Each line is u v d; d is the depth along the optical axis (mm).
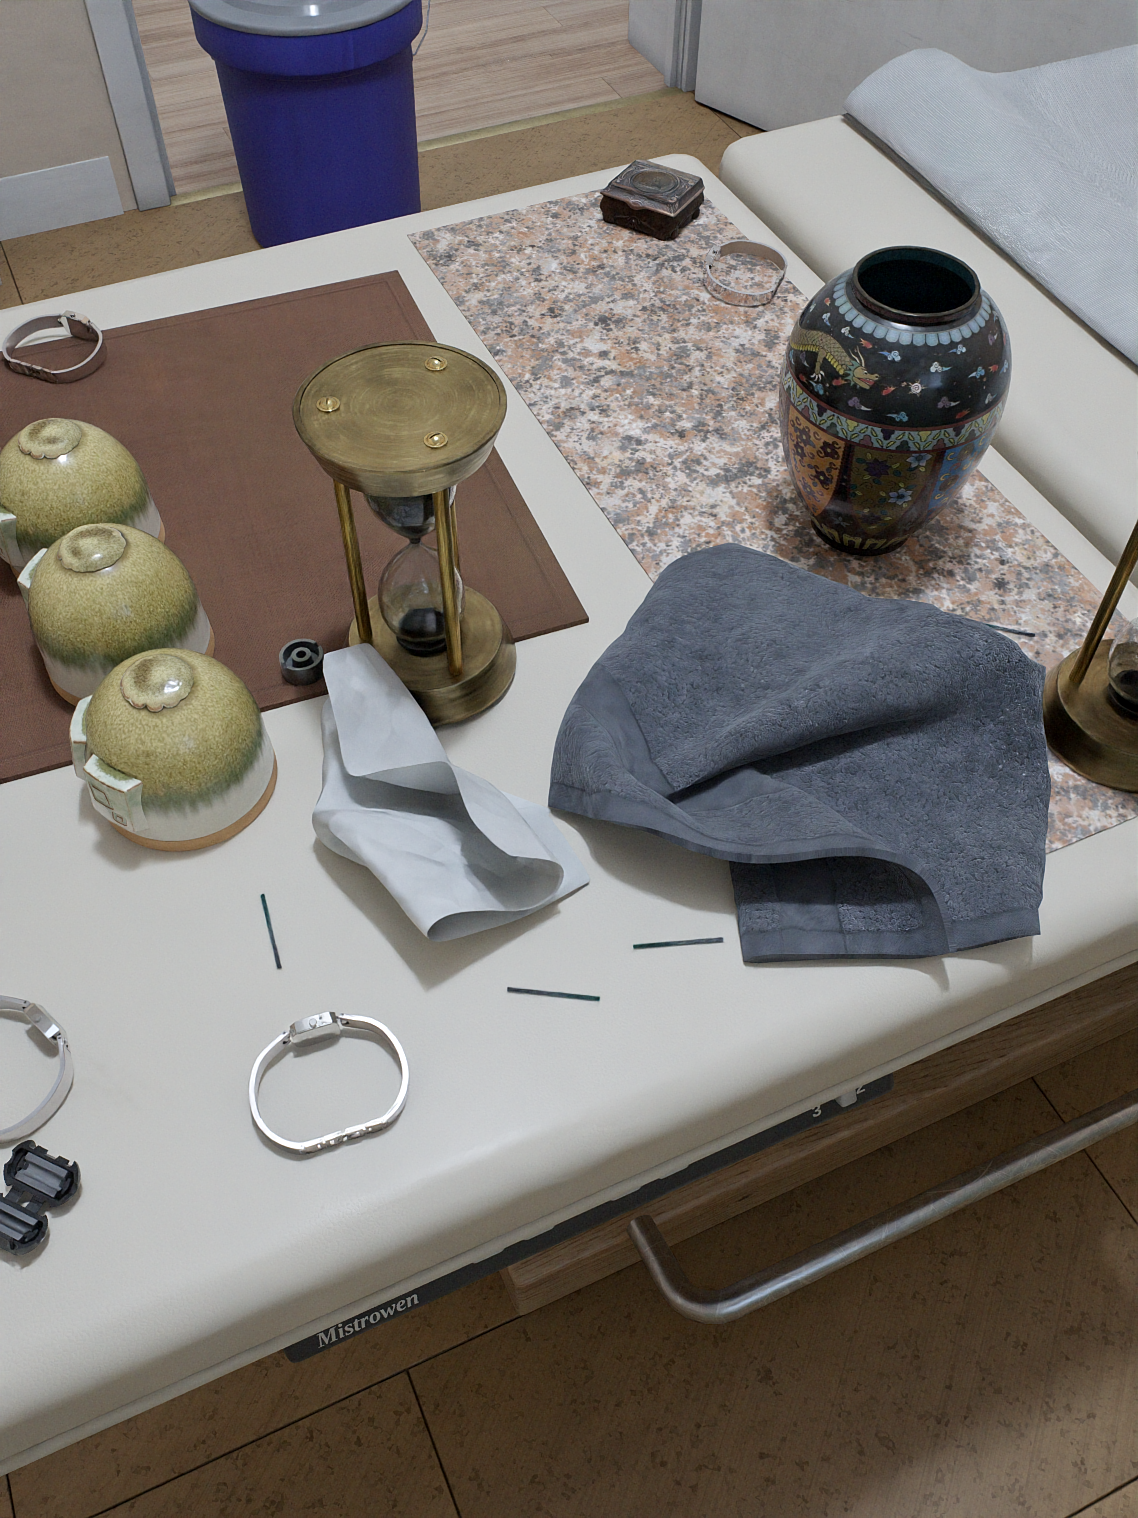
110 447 698
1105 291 879
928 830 618
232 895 607
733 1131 599
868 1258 1119
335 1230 516
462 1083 551
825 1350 1074
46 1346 488
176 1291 501
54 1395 488
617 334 874
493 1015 570
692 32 2311
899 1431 1038
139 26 2548
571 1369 1065
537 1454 1027
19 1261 506
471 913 580
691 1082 555
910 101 1004
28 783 646
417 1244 528
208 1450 1028
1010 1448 1030
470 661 664
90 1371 490
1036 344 871
